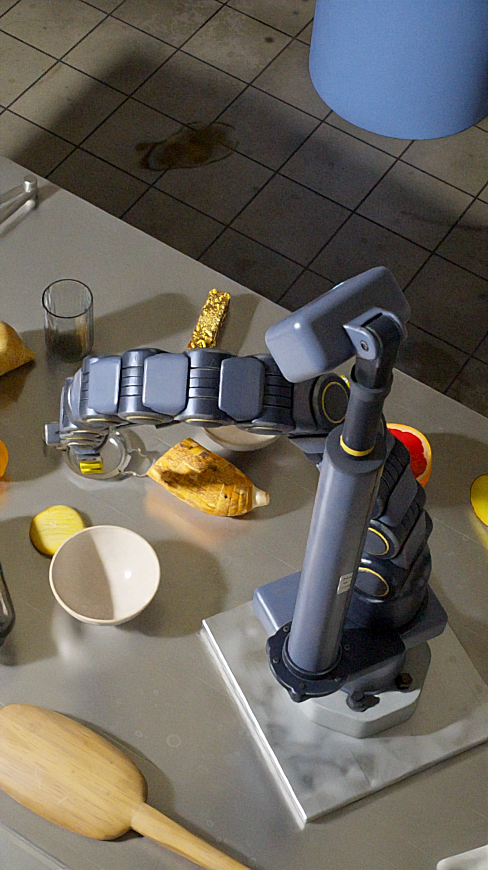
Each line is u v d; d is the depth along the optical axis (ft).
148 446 6.480
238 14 12.173
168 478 6.199
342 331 3.846
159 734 5.743
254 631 5.956
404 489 4.884
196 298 6.959
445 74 11.003
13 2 12.074
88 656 5.906
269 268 10.681
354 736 5.722
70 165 11.112
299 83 11.767
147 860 5.467
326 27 11.206
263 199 11.050
